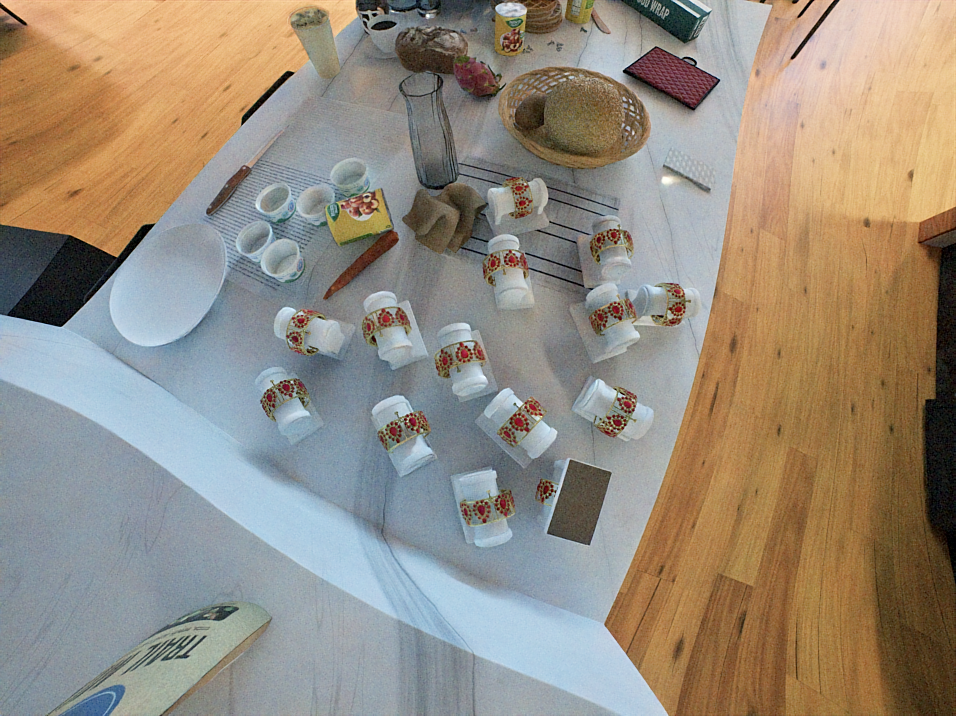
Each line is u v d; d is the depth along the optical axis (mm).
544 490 452
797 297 1563
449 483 504
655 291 513
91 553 270
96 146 1799
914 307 1562
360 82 753
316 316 499
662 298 510
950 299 1540
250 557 273
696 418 1386
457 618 311
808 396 1416
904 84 2043
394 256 606
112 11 2132
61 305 935
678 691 1084
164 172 1751
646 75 751
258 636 245
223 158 684
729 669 1105
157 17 2147
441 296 586
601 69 780
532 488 504
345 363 552
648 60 779
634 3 867
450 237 586
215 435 474
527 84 686
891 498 1288
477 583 436
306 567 274
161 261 596
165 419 408
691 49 827
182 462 325
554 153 598
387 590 307
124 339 557
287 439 516
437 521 488
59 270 925
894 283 1604
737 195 1738
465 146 683
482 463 513
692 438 1363
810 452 1342
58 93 1902
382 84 749
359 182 608
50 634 255
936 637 1159
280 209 591
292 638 255
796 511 1270
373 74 762
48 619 258
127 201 1687
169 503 283
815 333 1508
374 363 552
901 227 1713
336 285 570
